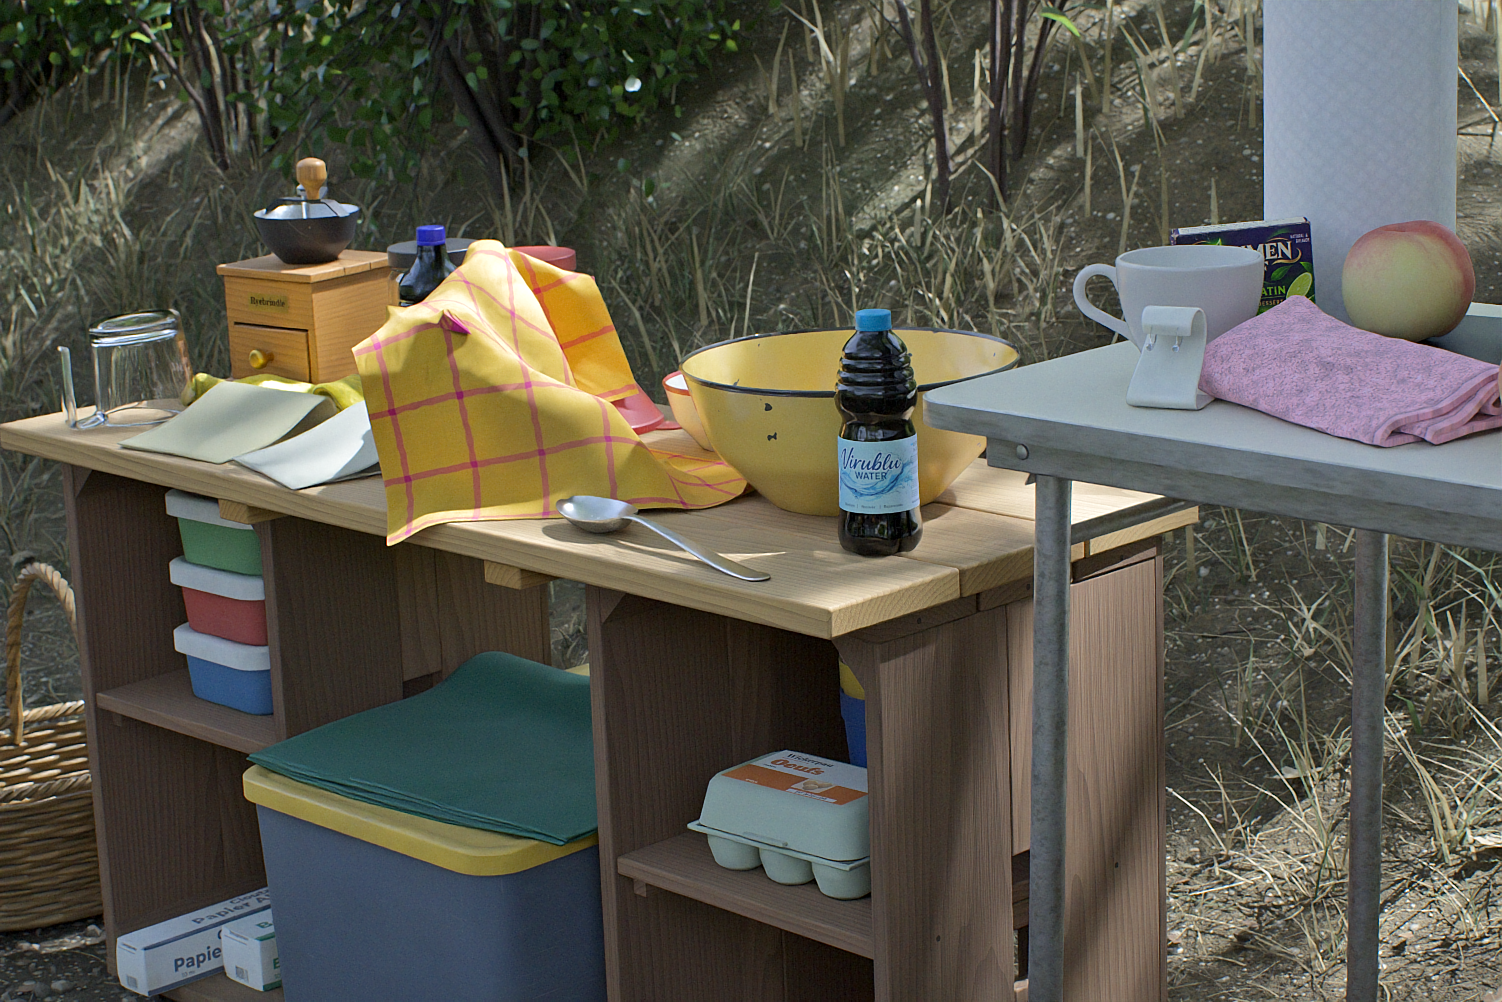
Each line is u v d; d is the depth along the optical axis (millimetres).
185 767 2892
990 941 2205
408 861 2389
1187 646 3113
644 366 3869
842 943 2168
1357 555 2165
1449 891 2732
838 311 3744
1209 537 3216
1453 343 1974
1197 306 1882
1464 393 1727
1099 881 2281
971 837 2175
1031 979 1979
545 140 4276
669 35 4197
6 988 2876
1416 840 2798
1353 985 2244
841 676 2374
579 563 2202
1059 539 1905
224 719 2712
